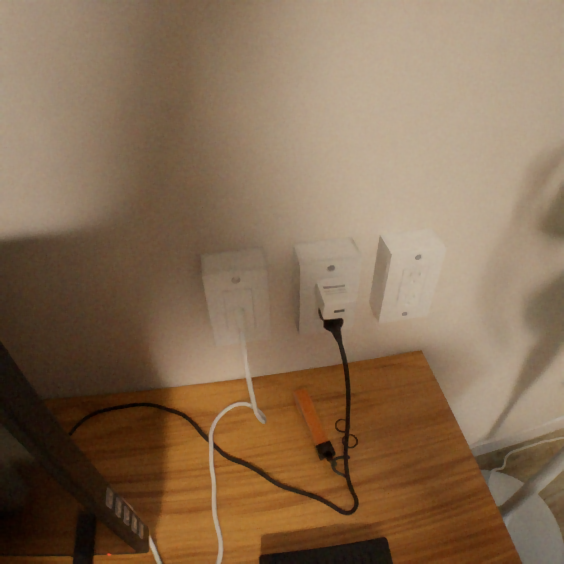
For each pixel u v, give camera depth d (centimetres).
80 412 58.8
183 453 54.1
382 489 49.4
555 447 104.7
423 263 49.2
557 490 94.6
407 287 51.3
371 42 35.8
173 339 56.4
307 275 47.3
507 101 41.4
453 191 48.1
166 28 32.4
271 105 38.4
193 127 38.5
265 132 40.1
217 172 42.0
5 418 20.6
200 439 55.8
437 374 73.8
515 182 48.7
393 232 50.7
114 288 49.2
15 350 53.1
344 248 48.3
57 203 40.8
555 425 105.6
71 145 37.3
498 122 42.9
